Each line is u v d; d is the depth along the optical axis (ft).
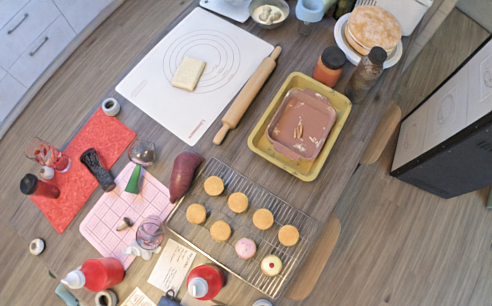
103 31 7.371
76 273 1.954
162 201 2.827
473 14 7.603
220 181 2.752
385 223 5.630
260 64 3.218
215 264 2.605
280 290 2.553
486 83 3.202
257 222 2.618
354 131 3.100
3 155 6.109
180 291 2.543
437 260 5.326
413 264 5.321
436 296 5.064
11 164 6.030
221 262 2.642
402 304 5.048
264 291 2.550
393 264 5.337
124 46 7.158
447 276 5.196
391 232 5.563
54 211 2.763
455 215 5.647
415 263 5.326
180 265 2.625
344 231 5.590
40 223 2.726
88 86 6.747
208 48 3.468
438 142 4.173
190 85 3.201
